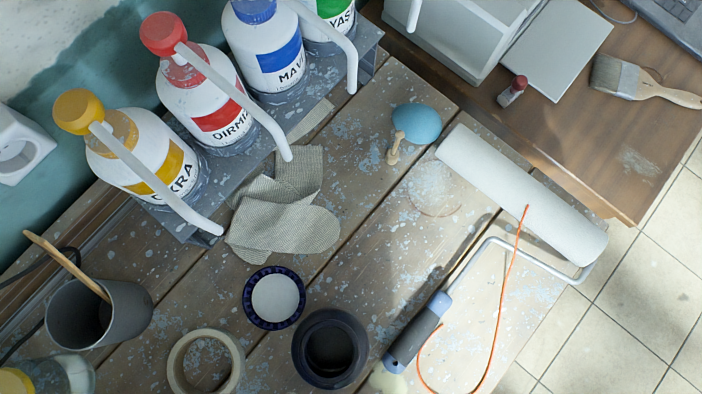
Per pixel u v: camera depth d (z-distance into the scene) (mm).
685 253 1516
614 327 1449
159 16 334
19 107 410
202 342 587
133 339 586
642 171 797
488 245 627
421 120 609
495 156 598
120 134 363
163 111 599
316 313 518
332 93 681
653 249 1517
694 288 1486
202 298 601
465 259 622
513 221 636
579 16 840
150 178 309
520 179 590
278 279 606
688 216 1550
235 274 610
